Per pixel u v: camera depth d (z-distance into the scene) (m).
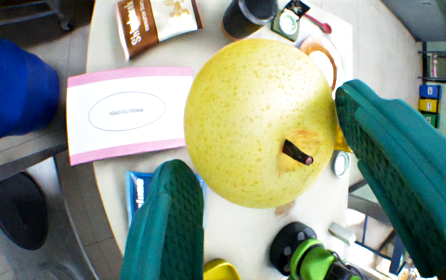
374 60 2.082
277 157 0.065
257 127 0.057
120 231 0.252
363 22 1.792
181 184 0.071
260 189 0.068
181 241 0.058
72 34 0.273
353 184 2.255
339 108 0.082
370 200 1.881
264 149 0.060
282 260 0.531
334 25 0.542
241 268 0.486
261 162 0.062
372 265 3.540
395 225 0.056
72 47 0.302
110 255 0.648
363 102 0.060
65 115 0.375
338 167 0.694
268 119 0.058
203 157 0.063
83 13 0.277
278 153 0.065
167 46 0.257
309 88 0.067
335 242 0.812
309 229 0.589
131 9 0.163
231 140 0.057
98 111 0.154
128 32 0.179
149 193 0.056
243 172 0.062
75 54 0.332
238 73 0.058
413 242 0.050
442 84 3.391
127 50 0.193
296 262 0.495
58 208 0.294
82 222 0.512
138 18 0.179
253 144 0.058
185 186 0.073
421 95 3.598
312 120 0.069
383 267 4.234
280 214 0.552
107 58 0.177
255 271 0.525
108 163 0.224
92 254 0.554
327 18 0.515
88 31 0.347
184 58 0.288
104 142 0.171
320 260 0.488
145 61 0.236
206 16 0.290
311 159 0.062
